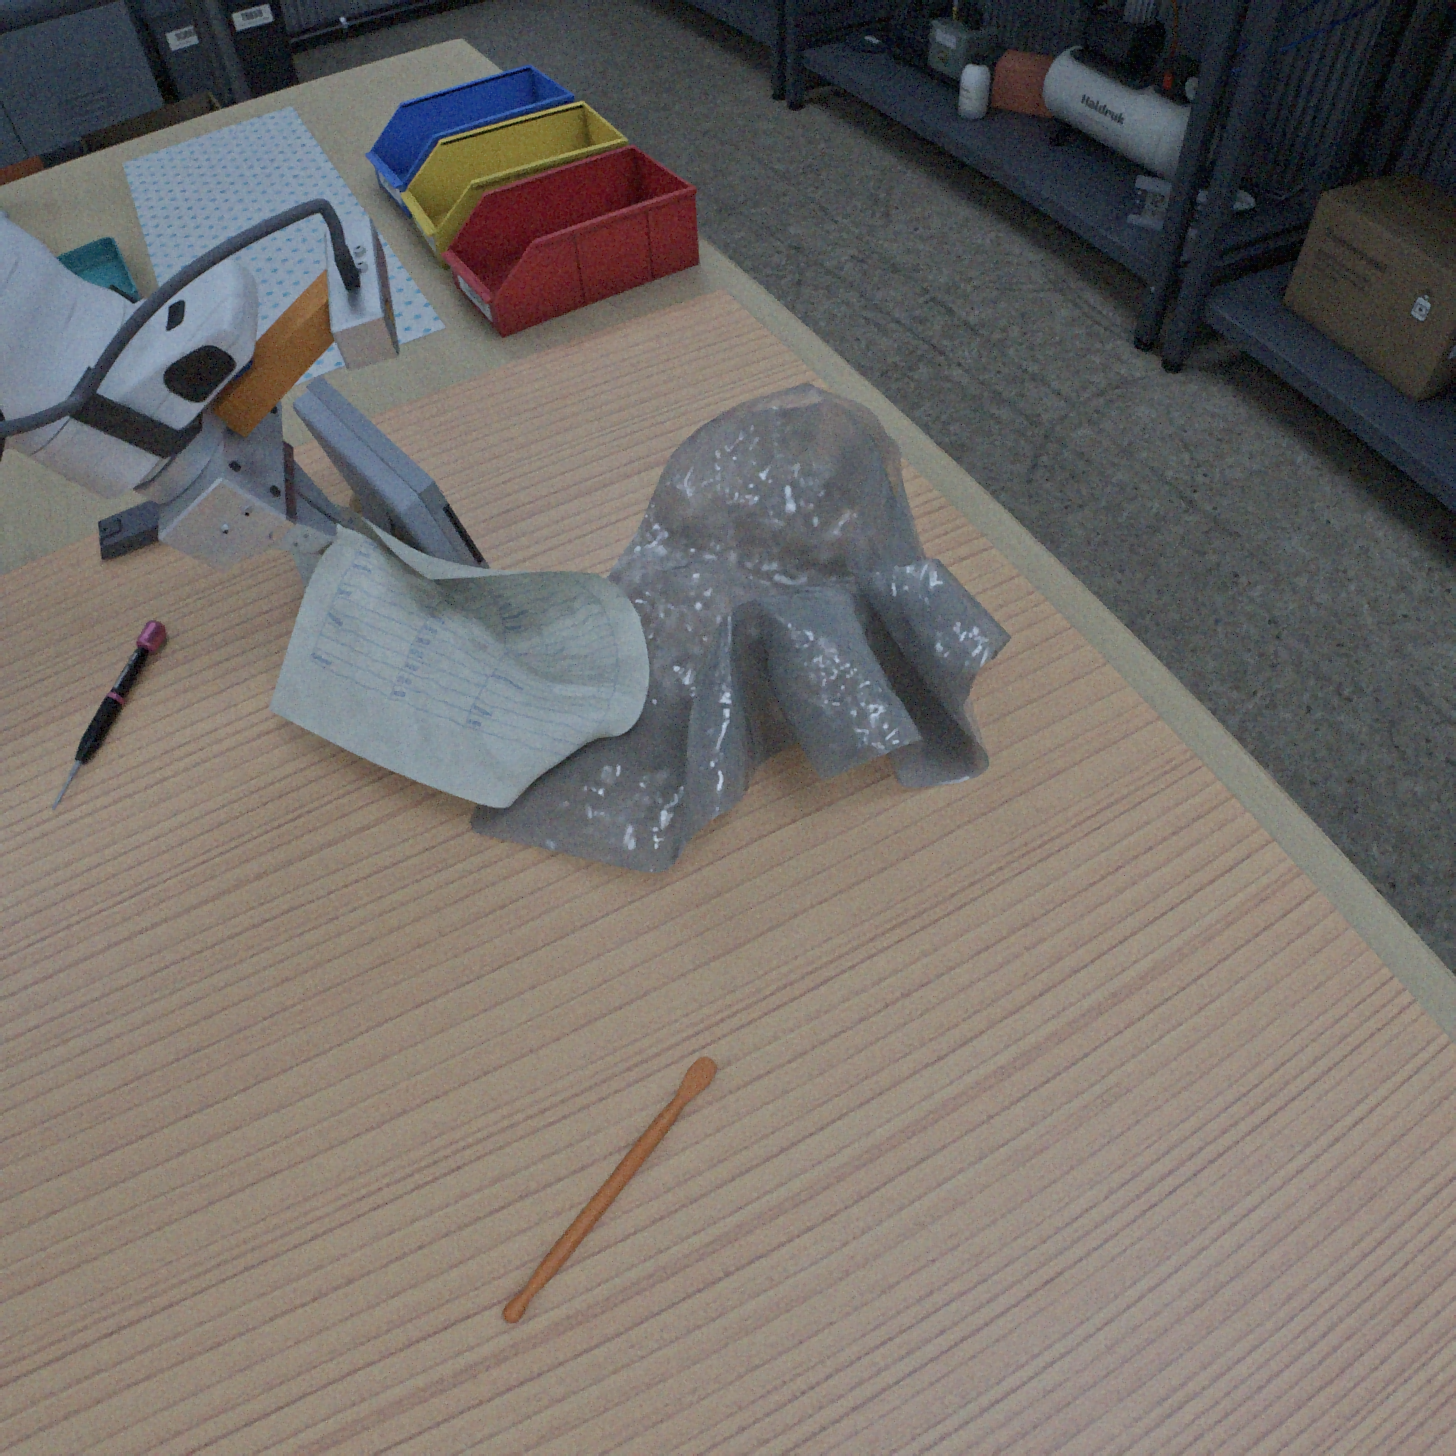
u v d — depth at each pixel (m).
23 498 0.765
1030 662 0.629
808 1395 0.405
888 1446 0.392
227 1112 0.482
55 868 0.565
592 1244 0.446
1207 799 0.568
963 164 2.558
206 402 0.459
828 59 2.599
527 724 0.554
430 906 0.547
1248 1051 0.483
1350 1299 0.412
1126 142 2.073
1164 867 0.545
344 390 0.818
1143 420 1.928
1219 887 0.536
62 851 0.571
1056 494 1.810
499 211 0.872
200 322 0.442
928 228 2.359
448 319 0.871
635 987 0.518
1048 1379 0.404
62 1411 0.401
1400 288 1.629
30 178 1.132
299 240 0.973
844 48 2.647
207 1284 0.434
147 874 0.562
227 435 0.500
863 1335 0.419
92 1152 0.469
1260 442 1.889
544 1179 0.463
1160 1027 0.494
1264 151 2.224
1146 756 0.586
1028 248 2.302
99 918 0.546
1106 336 2.092
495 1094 0.487
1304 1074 0.474
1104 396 1.972
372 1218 0.453
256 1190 0.460
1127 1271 0.428
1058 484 1.825
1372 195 1.684
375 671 0.572
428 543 0.624
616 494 0.726
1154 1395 0.396
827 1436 0.395
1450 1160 0.443
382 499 0.607
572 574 0.611
